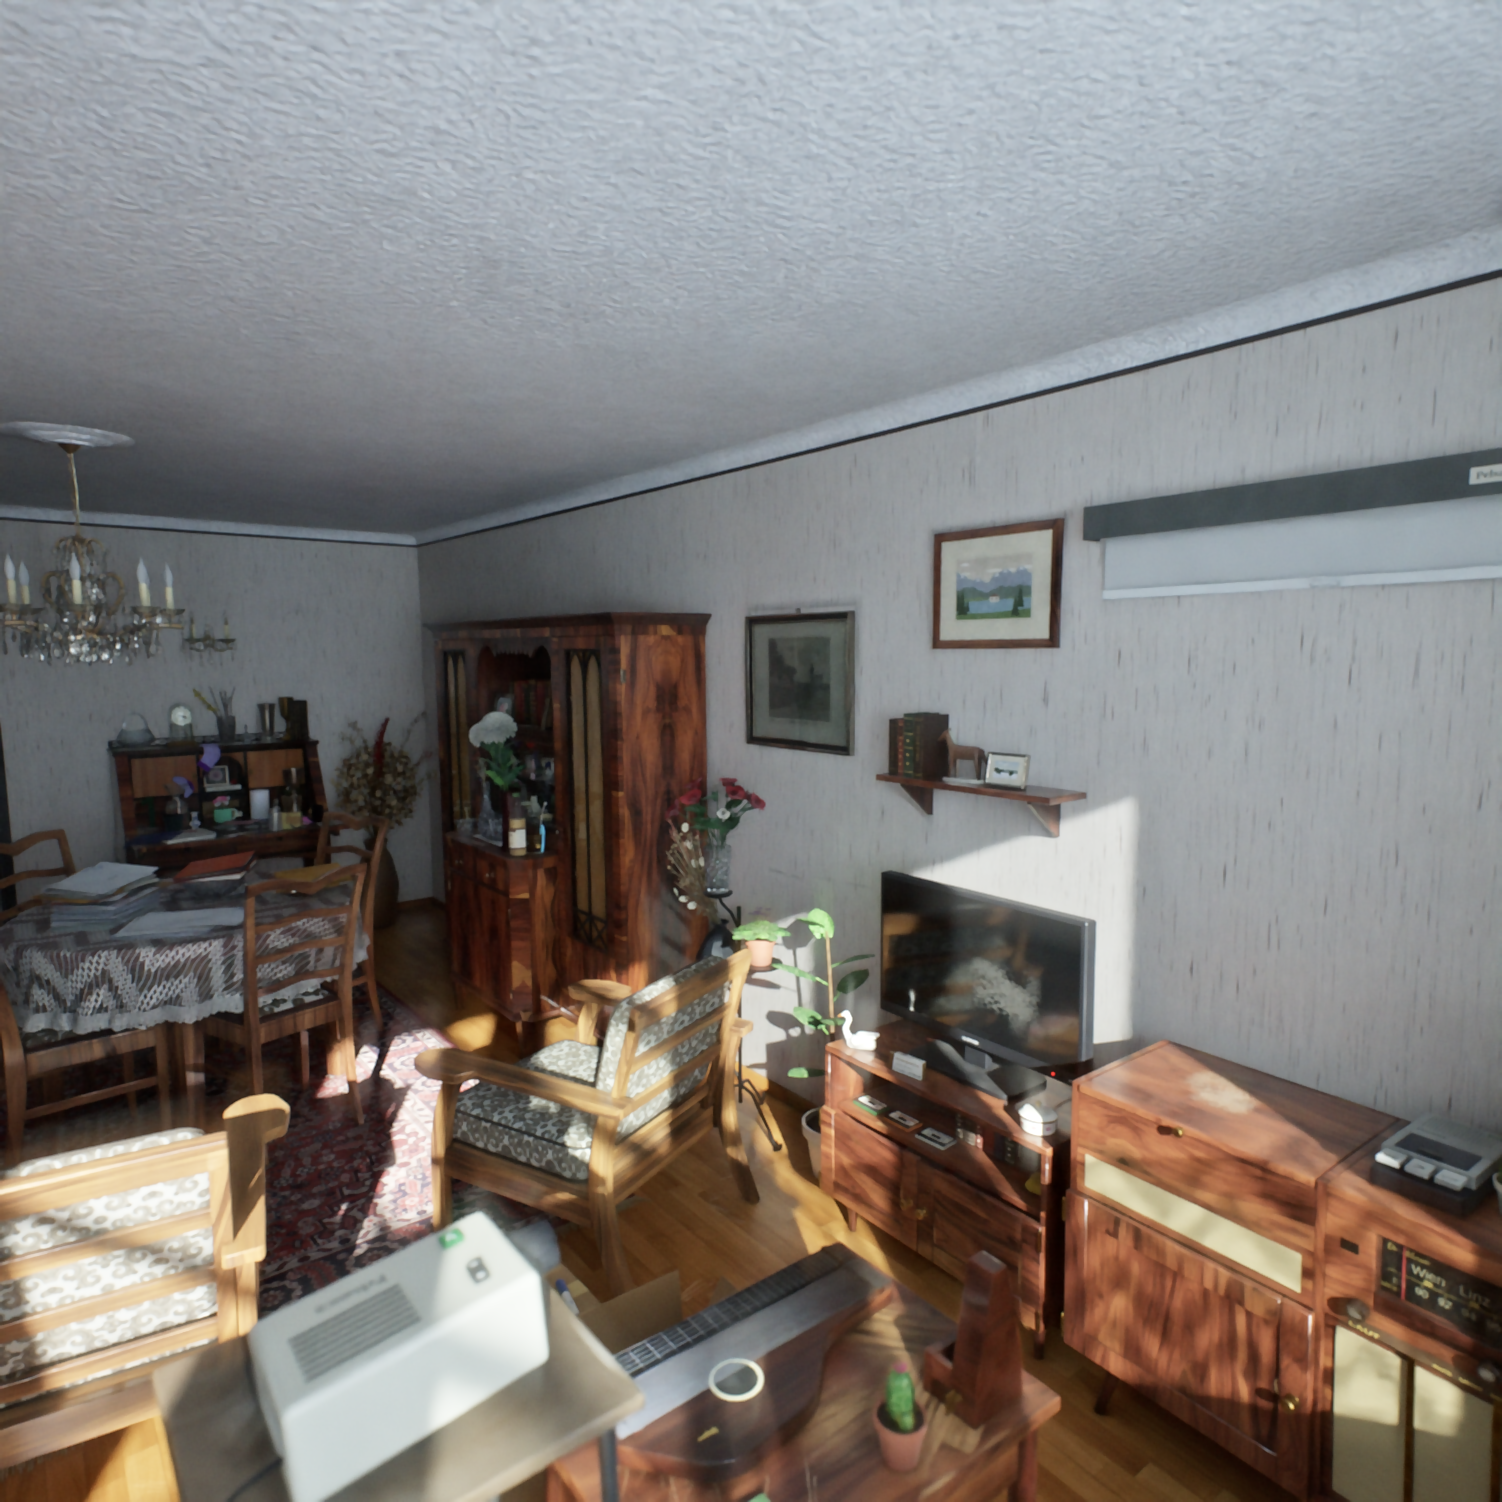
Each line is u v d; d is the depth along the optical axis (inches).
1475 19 50.85
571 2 47.77
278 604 246.54
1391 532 83.27
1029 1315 96.84
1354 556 85.51
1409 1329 70.53
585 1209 107.56
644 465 164.39
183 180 65.87
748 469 150.97
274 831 217.86
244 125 58.99
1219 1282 80.21
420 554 264.34
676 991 108.99
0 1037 128.02
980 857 120.67
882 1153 111.54
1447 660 81.41
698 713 161.04
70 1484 87.82
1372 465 84.63
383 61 52.53
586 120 57.95
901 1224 110.01
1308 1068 92.34
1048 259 78.96
